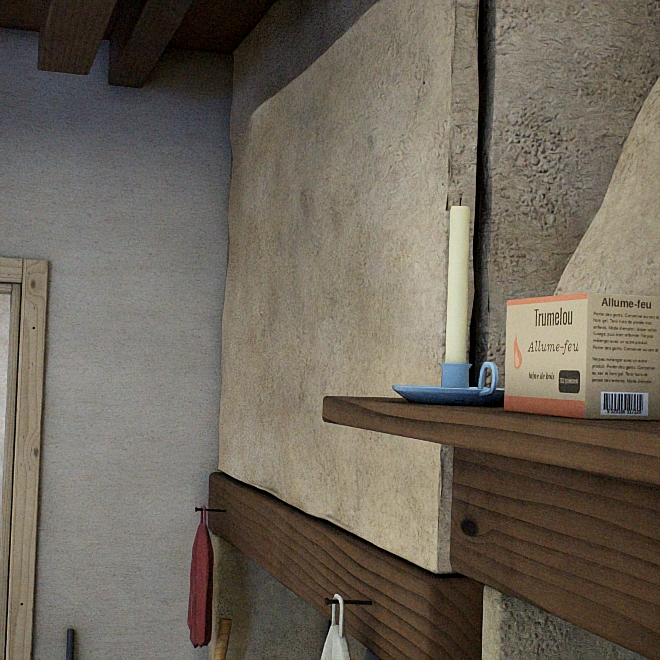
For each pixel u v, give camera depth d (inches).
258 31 93.45
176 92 102.78
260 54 91.99
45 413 98.41
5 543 97.01
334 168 71.14
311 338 74.36
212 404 103.06
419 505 55.51
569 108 56.04
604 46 56.58
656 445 24.98
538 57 55.33
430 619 52.18
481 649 52.85
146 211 101.65
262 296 88.30
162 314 101.85
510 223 54.84
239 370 94.03
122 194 100.99
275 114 87.41
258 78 92.13
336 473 68.76
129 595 100.25
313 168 75.92
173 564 101.55
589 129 56.37
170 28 82.96
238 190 98.56
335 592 65.19
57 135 99.35
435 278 54.34
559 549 40.00
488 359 54.20
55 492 98.51
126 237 101.04
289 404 79.04
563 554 39.71
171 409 101.88
